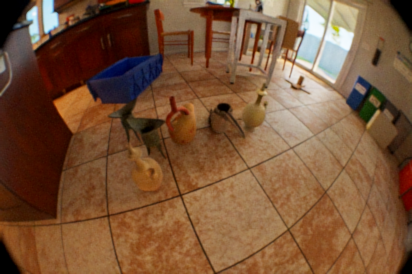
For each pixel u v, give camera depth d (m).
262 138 0.743
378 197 0.435
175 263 0.330
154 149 0.642
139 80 0.904
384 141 0.804
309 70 2.298
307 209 0.468
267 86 1.206
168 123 0.540
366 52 0.862
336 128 0.920
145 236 0.380
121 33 1.029
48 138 0.393
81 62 0.985
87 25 0.698
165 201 0.480
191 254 0.358
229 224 0.439
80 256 0.243
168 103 0.918
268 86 1.205
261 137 0.748
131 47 1.228
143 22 1.051
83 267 0.215
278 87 1.300
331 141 0.788
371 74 0.969
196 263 0.337
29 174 0.209
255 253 0.364
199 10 1.017
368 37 0.650
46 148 0.367
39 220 0.235
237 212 0.471
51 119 0.428
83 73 1.094
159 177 0.444
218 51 2.312
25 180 0.175
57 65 0.769
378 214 0.349
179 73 1.339
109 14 0.760
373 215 0.361
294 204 0.489
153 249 0.353
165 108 0.876
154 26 1.519
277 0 1.602
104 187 0.477
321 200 0.491
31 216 0.186
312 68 2.169
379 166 0.636
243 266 0.332
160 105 0.899
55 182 0.388
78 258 0.232
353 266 0.207
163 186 0.521
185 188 0.525
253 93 1.114
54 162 0.419
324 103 1.247
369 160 0.682
